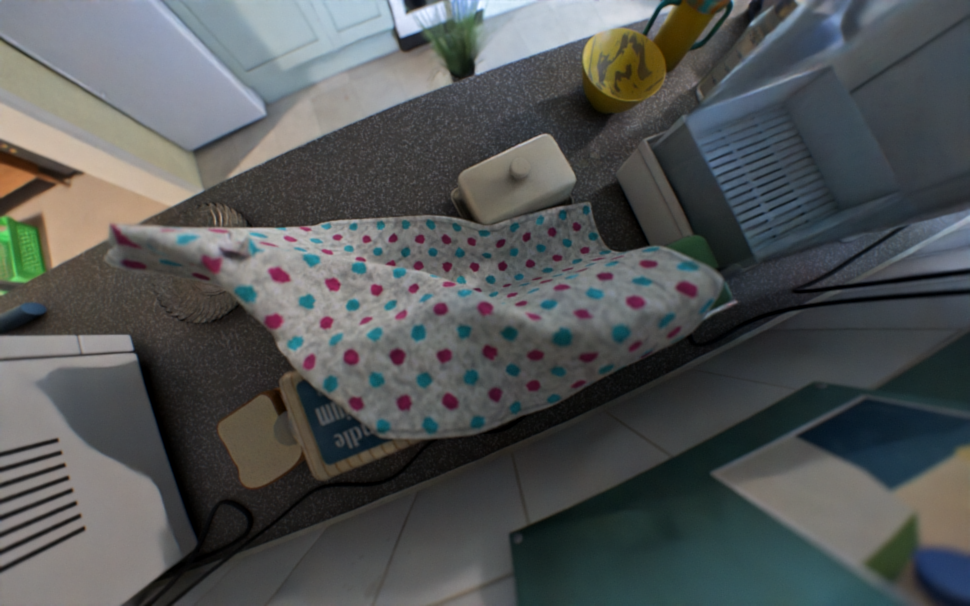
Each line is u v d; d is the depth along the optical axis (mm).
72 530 198
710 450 167
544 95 338
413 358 189
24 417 198
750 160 263
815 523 101
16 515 174
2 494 172
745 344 298
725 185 260
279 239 248
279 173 330
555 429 303
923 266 269
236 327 315
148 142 1060
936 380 139
